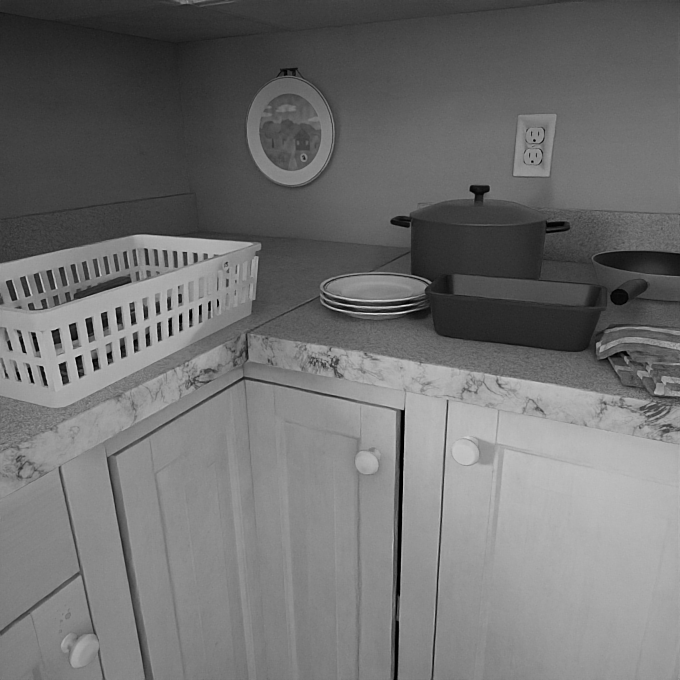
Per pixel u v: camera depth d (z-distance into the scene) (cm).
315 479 83.3
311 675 97.8
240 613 93.6
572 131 107.6
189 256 86.0
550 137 109.1
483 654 79.8
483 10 107.6
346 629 90.8
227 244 82.7
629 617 67.4
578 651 72.0
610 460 62.5
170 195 145.9
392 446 75.1
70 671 62.6
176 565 77.1
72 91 118.5
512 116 111.5
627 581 66.1
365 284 88.3
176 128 145.4
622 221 106.6
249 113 135.5
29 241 112.8
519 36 106.7
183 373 65.6
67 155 119.7
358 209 132.4
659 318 78.9
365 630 88.1
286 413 81.7
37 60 111.0
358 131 126.6
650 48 98.3
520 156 112.5
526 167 112.7
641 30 98.1
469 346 69.5
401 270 108.1
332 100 127.1
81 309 53.8
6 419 53.1
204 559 81.5
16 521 54.0
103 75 124.4
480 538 73.3
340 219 135.3
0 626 54.2
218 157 145.5
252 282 81.4
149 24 117.0
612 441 61.7
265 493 88.8
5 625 54.6
